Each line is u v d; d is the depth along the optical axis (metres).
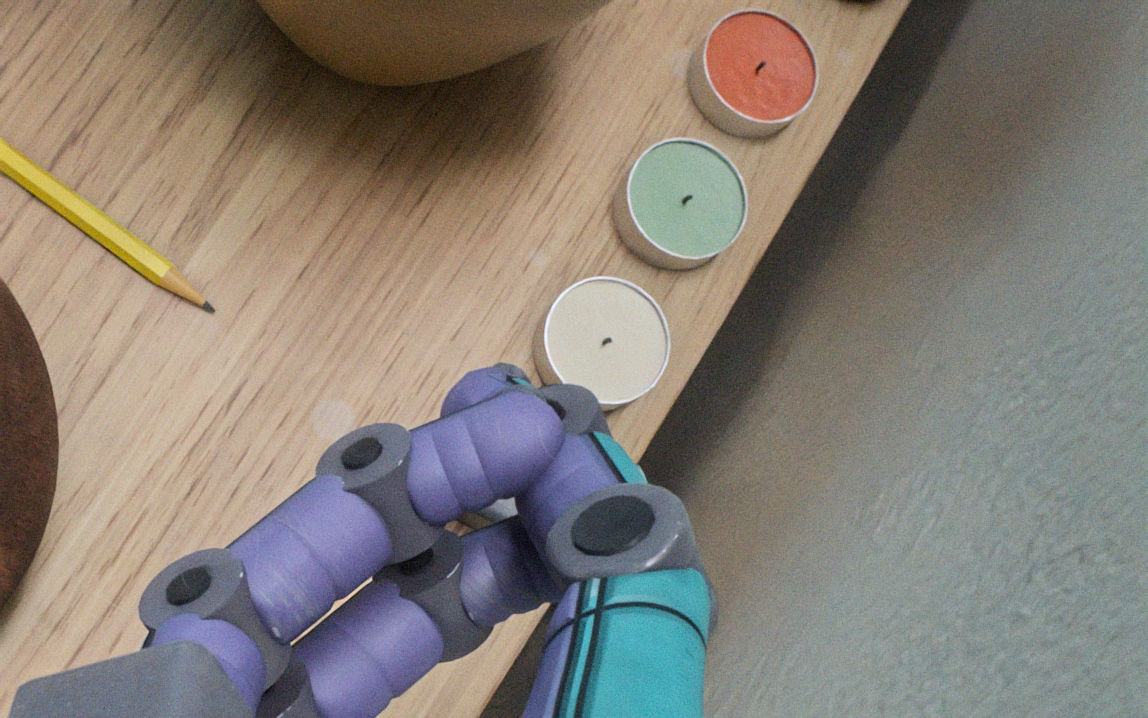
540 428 0.147
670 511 0.134
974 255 0.327
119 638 0.431
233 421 0.437
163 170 0.440
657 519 0.134
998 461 0.254
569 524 0.139
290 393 0.439
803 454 0.363
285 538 0.147
